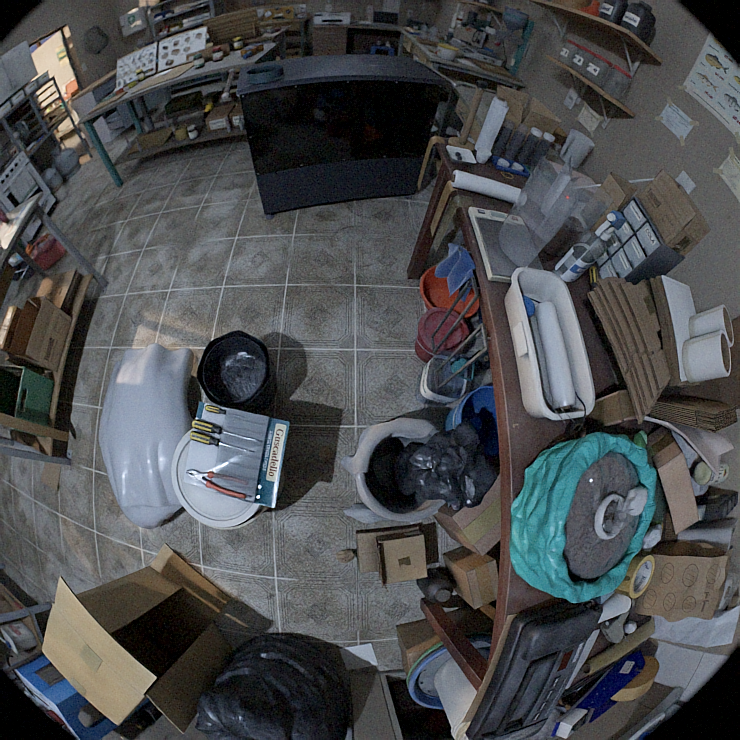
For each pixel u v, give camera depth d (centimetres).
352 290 142.6
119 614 46.9
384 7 189.0
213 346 104.1
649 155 52.2
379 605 93.8
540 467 40.2
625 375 39.7
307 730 33.2
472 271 70.2
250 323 133.4
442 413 124.8
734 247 28.8
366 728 41.0
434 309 119.7
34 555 70.0
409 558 89.2
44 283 106.9
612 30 26.5
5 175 79.9
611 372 54.0
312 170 132.6
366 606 93.4
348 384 126.7
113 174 156.7
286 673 55.7
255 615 87.5
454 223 143.5
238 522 72.1
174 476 74.5
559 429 48.7
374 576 98.8
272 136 106.7
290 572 97.1
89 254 144.7
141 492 86.0
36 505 84.1
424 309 141.8
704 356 33.1
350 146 123.6
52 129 115.8
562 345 49.0
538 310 53.6
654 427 49.7
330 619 90.0
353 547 103.1
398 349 133.7
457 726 29.6
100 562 83.1
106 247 146.9
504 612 36.0
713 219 34.4
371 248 152.6
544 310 52.3
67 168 171.0
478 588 76.2
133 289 136.3
